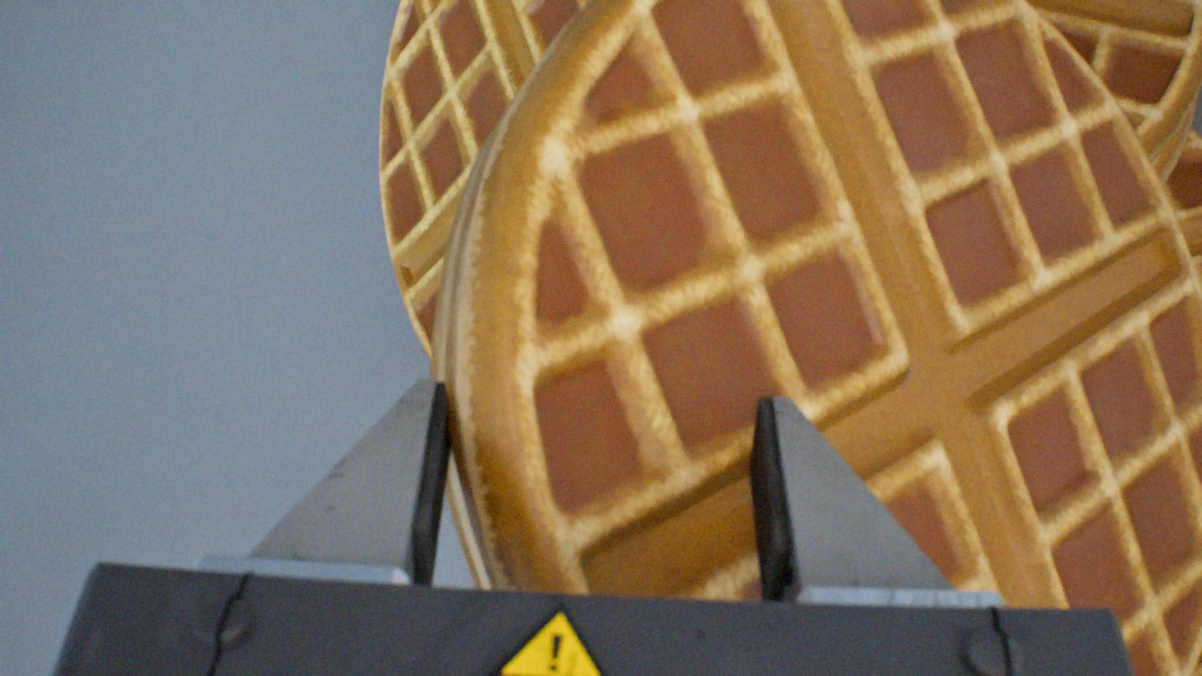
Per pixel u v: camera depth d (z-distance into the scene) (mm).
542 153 205
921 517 235
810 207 233
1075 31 382
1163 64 371
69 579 427
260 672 138
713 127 225
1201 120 485
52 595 425
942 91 257
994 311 250
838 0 244
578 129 209
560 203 205
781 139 233
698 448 212
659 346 212
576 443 202
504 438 196
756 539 205
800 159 234
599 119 213
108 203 477
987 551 244
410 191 436
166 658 138
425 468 195
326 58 497
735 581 210
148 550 431
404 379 451
